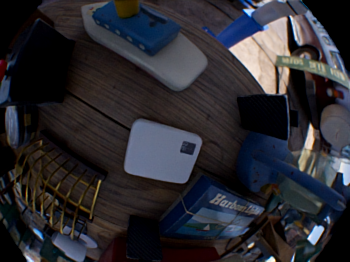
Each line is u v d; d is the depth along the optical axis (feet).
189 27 0.399
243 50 2.843
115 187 0.525
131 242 0.397
